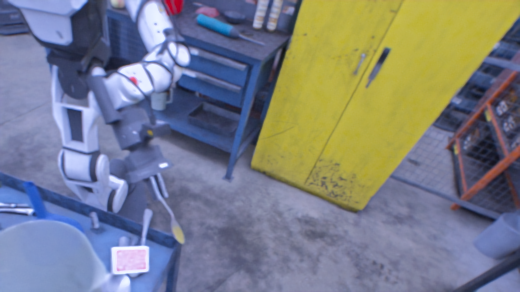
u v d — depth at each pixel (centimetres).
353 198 213.7
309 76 175.9
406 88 157.7
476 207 232.1
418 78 152.6
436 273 196.7
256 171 243.7
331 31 157.0
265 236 198.3
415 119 164.8
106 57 116.6
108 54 119.4
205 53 172.9
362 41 153.6
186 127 232.7
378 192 246.7
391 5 139.9
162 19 78.9
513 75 253.8
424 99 157.1
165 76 76.1
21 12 85.2
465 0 128.1
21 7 82.7
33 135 236.5
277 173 230.4
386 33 147.2
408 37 144.3
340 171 205.1
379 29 147.5
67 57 98.8
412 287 186.4
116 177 168.6
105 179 131.6
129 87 61.1
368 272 189.7
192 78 190.5
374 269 192.0
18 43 344.1
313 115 189.3
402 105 163.4
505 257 215.4
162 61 79.3
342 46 159.0
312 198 230.5
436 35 139.3
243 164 247.7
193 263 176.8
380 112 170.6
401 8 139.0
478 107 290.9
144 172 67.0
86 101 280.4
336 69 167.1
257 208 215.1
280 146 214.3
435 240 217.5
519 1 121.4
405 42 146.0
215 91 188.8
